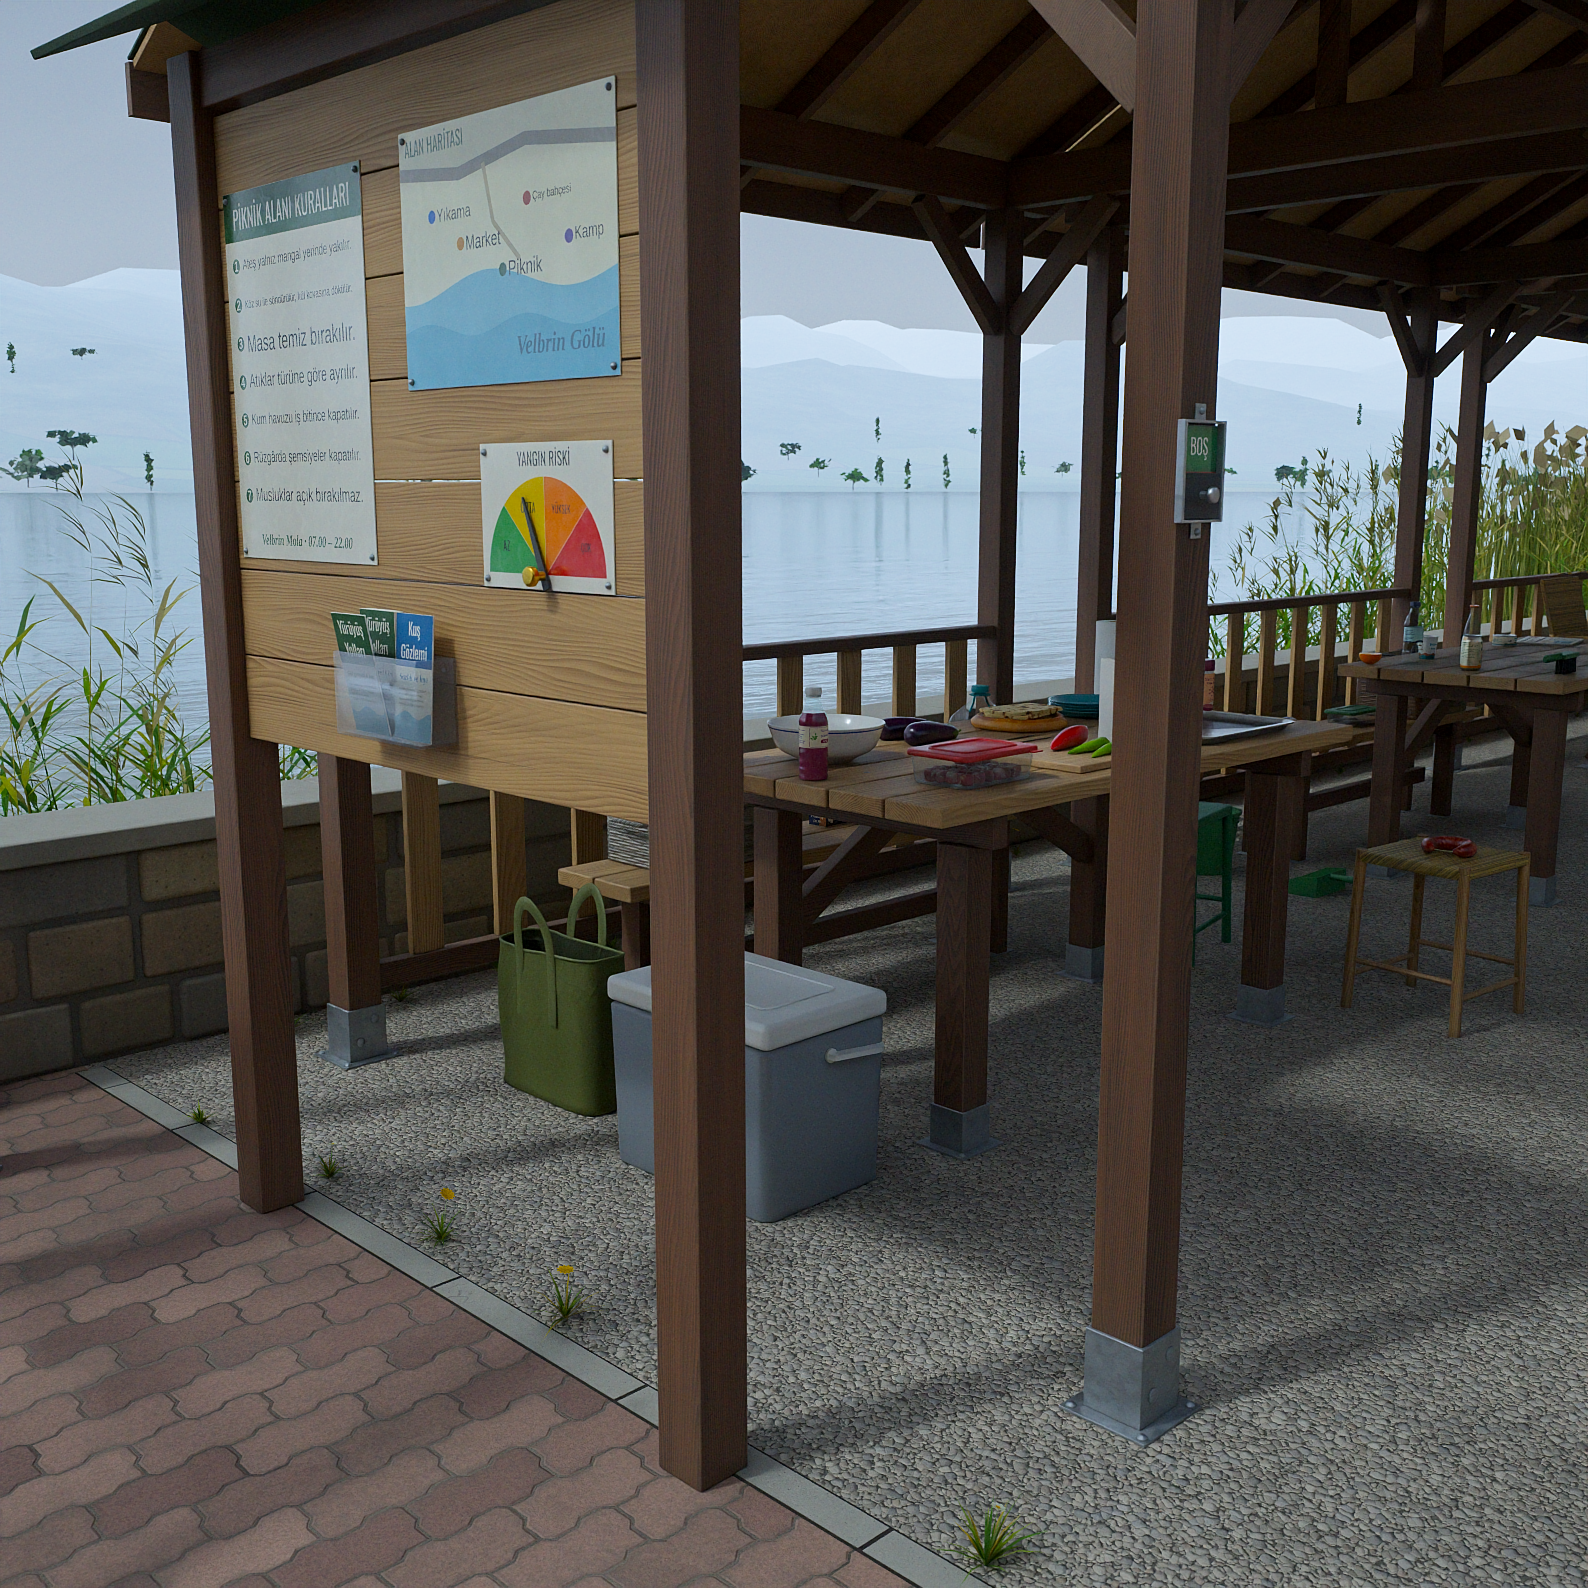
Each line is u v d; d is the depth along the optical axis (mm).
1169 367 2151
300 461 2727
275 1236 3038
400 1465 2327
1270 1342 2663
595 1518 2207
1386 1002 4424
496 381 2316
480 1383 2540
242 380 2830
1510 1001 4433
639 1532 2178
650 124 1982
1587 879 5817
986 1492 2265
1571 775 7925
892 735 3946
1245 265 6835
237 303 2808
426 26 2301
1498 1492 2265
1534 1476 2302
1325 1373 2569
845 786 3352
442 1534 2173
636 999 3258
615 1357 2616
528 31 2173
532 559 2310
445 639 2495
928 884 5740
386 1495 2257
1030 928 5167
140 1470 2315
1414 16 5212
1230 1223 3094
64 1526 2190
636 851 4015
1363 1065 3941
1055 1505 2236
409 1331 2696
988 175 5148
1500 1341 2666
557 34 2133
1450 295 8070
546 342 2226
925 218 5012
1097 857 4566
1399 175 4889
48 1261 2940
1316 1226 3081
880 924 4637
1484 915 5326
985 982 3392
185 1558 2124
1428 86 4799
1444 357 7272
